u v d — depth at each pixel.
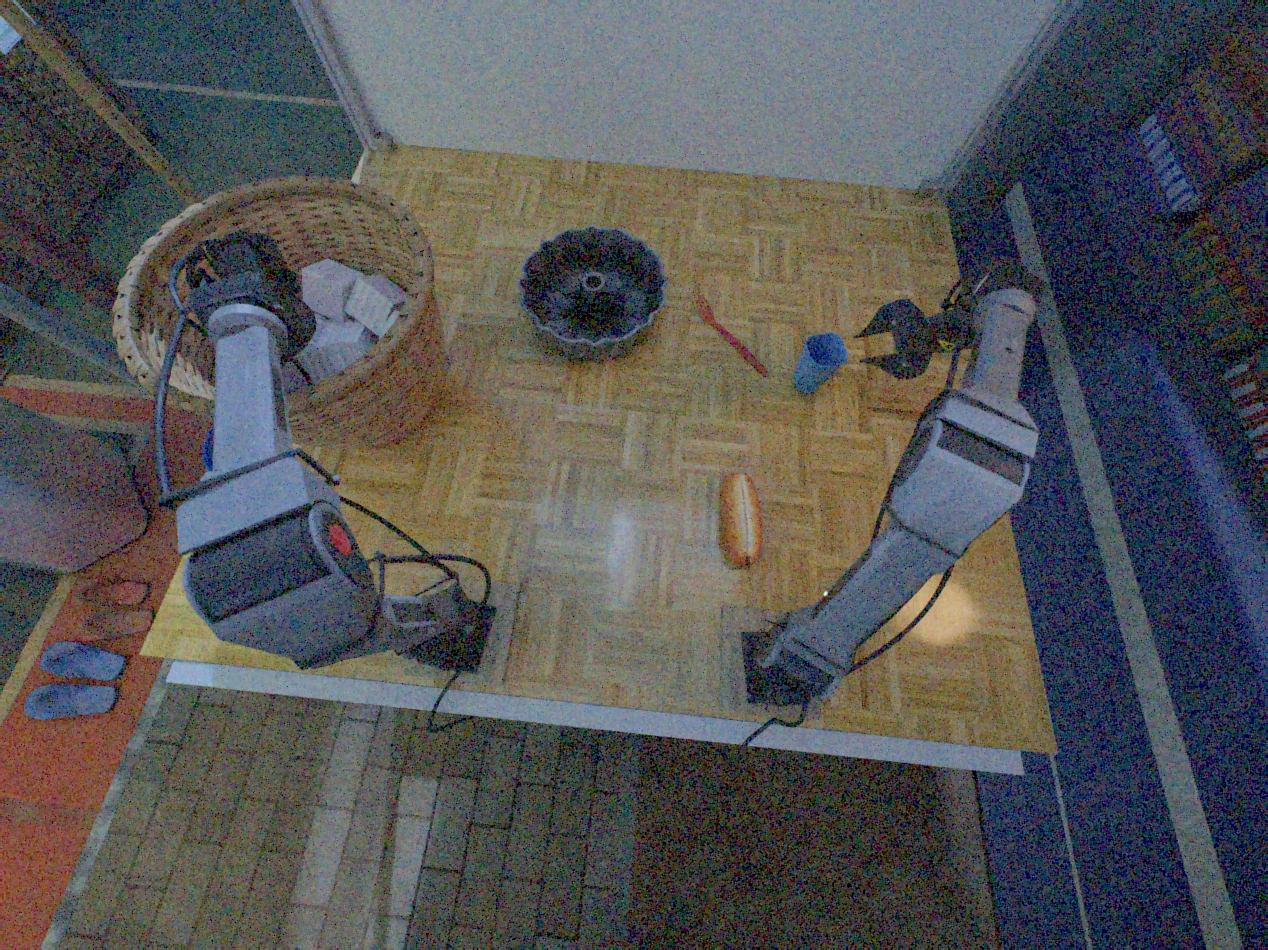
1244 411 0.950
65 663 1.455
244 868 1.290
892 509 0.447
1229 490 0.905
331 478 0.367
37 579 1.558
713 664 0.701
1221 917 0.808
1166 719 0.917
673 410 0.856
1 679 1.448
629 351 0.901
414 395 0.680
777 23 0.830
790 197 1.060
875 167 1.041
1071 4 0.754
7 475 1.255
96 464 1.565
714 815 1.354
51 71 1.903
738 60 0.886
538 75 0.941
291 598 0.310
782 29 0.837
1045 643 1.195
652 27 0.853
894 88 0.902
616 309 0.909
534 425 0.839
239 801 1.345
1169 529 0.945
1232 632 0.831
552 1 0.833
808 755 1.414
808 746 0.666
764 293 0.958
